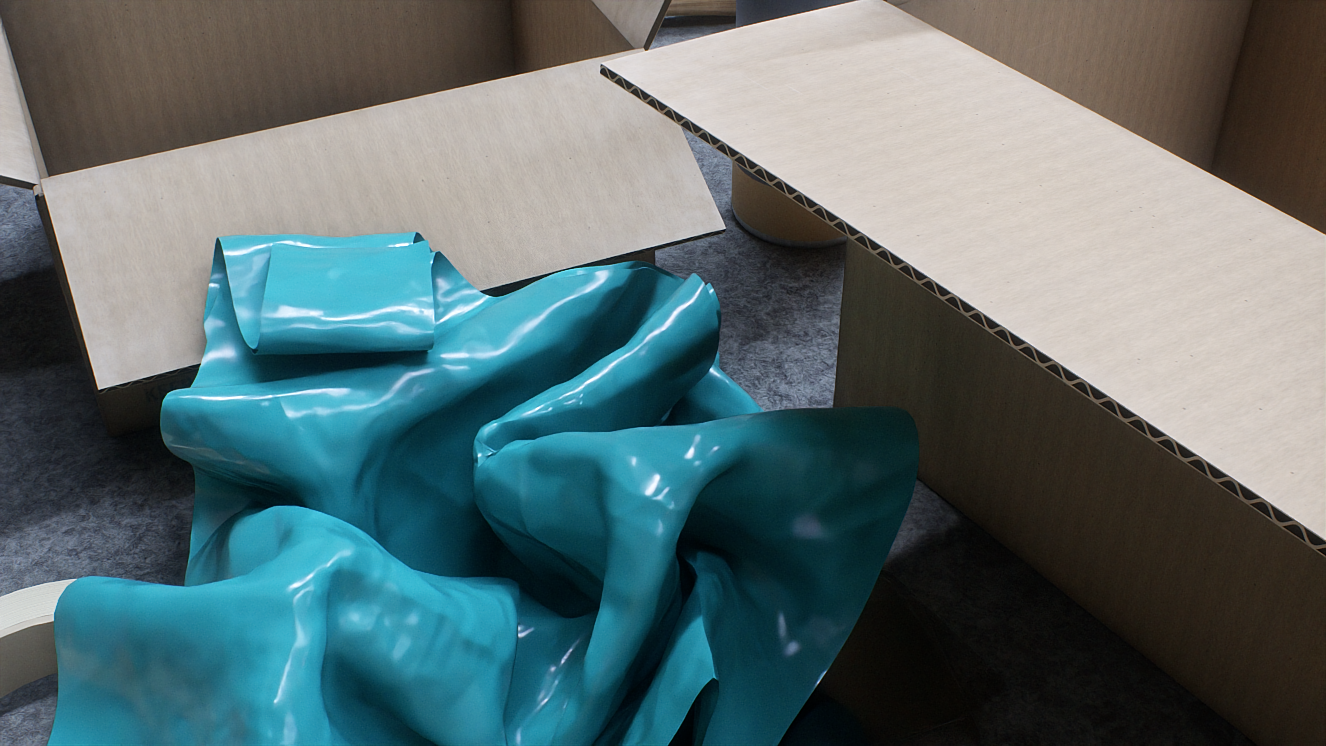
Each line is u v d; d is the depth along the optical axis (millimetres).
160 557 561
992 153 420
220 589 428
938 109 439
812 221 690
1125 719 503
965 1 532
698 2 851
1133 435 483
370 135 565
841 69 455
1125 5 590
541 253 555
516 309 522
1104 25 589
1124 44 603
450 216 556
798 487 461
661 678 447
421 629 446
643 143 583
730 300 674
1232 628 481
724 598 475
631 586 441
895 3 511
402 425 496
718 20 870
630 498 441
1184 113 656
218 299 518
